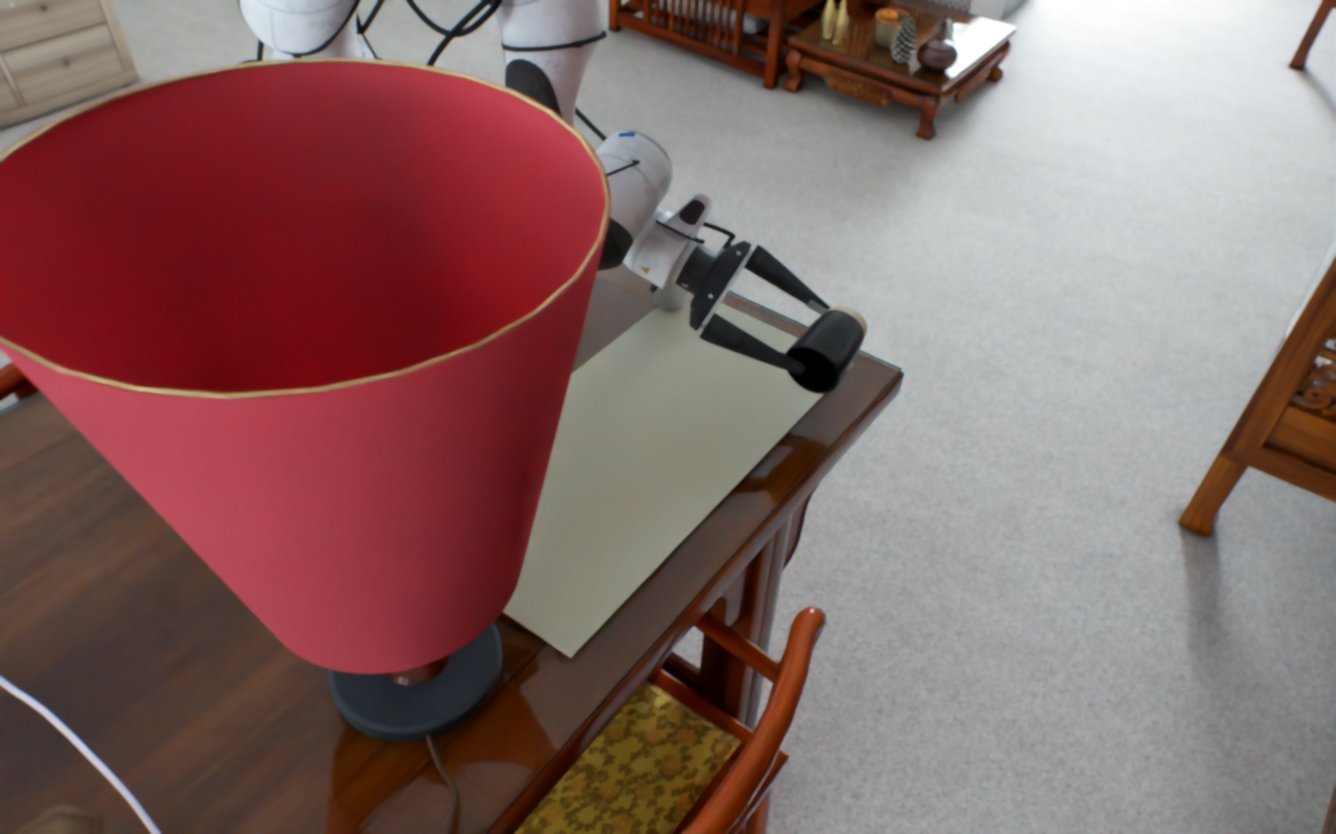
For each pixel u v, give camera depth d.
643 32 4.075
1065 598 2.246
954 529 2.369
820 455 1.351
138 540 1.197
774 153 3.549
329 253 0.913
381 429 0.603
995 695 2.064
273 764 1.012
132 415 0.575
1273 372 2.088
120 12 4.005
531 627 1.126
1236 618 2.234
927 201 3.375
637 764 1.408
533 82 1.057
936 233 3.244
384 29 4.052
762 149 3.565
